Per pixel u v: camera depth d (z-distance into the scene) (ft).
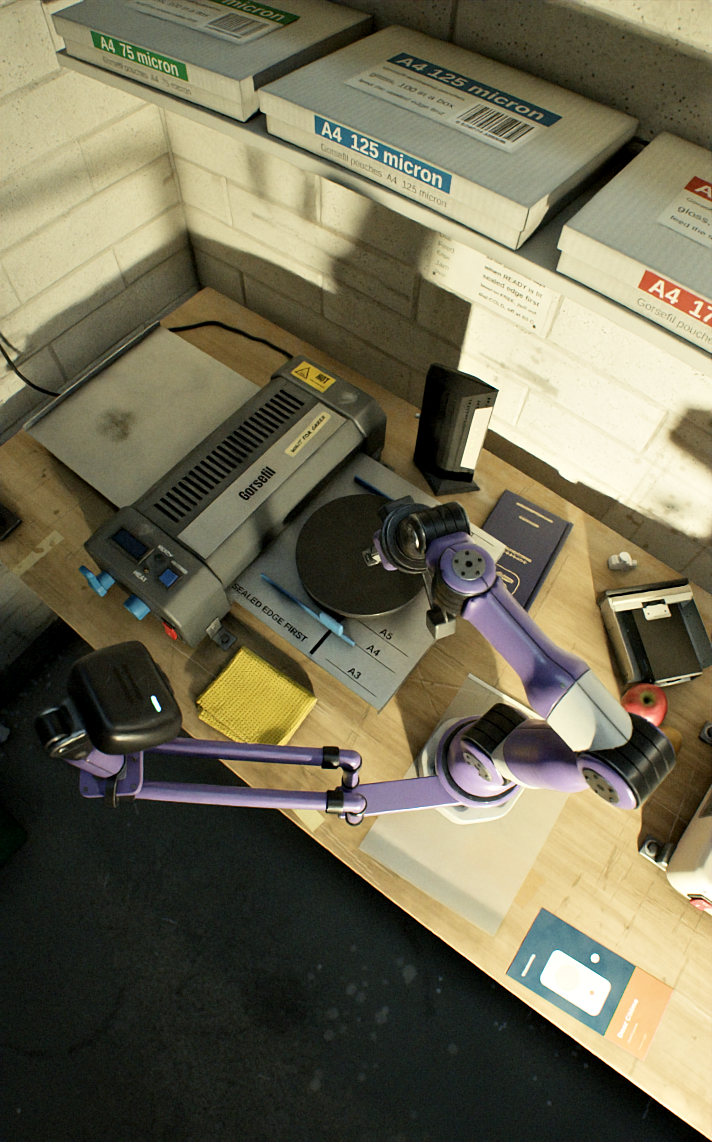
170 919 4.981
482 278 3.109
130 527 3.010
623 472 3.486
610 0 1.889
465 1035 4.681
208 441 3.277
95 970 4.763
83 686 1.510
